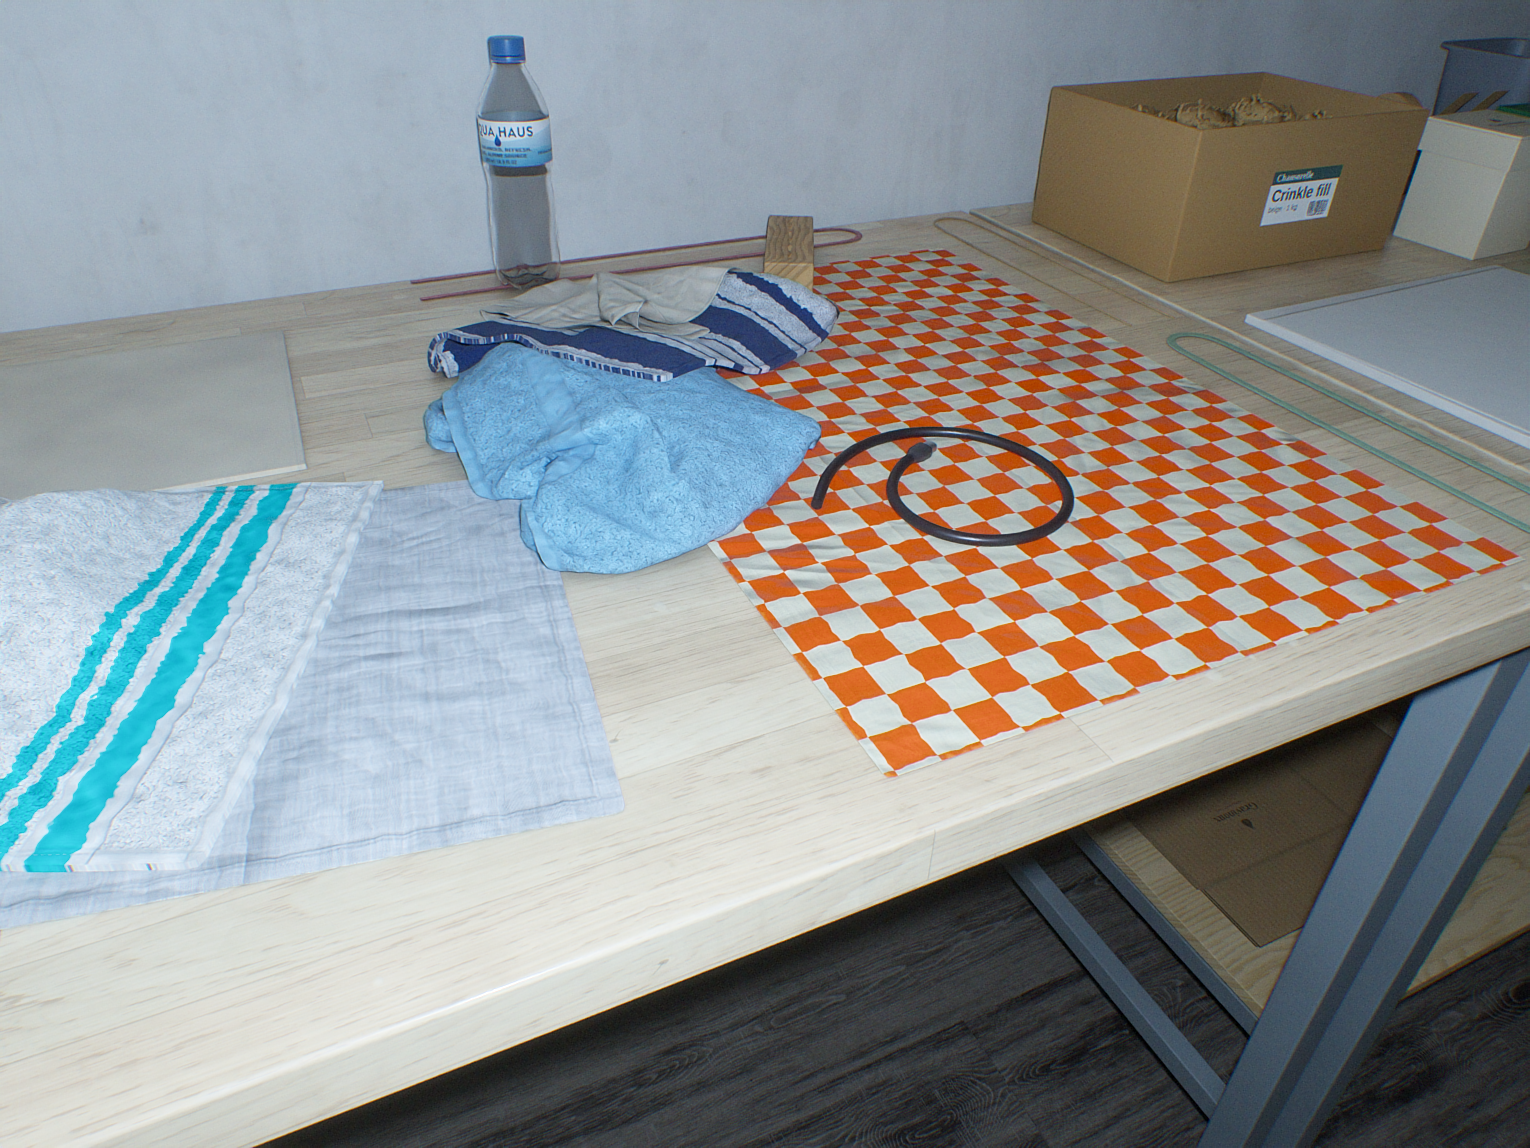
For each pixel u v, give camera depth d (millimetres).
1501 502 684
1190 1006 1383
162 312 916
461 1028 383
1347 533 647
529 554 613
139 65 839
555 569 593
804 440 684
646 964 411
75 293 902
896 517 653
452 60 932
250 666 519
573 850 435
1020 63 1174
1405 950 939
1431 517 665
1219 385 827
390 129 940
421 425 747
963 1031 1349
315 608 559
